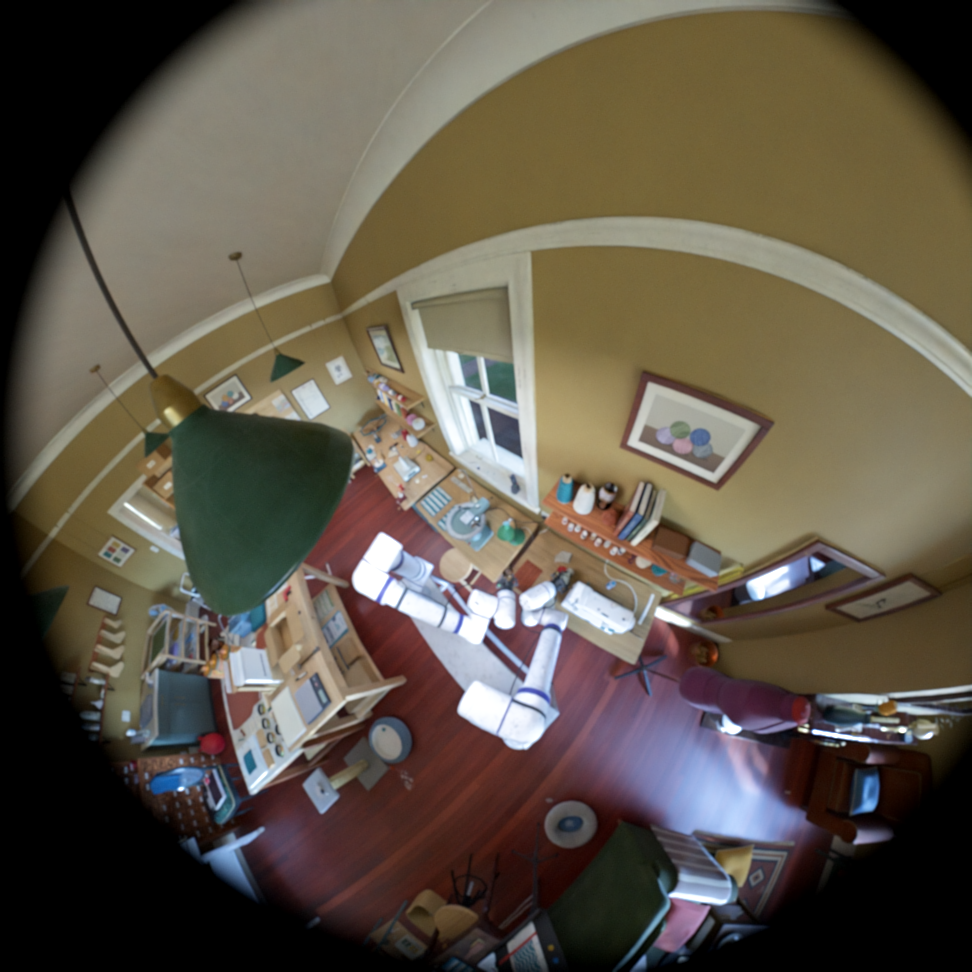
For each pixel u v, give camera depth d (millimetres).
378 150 286
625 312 452
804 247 122
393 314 1146
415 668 1163
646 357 491
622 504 904
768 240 154
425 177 405
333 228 733
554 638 719
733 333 319
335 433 238
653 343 457
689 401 471
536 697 415
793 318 210
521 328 660
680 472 597
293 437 166
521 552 1565
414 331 1096
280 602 760
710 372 403
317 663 564
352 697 547
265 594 84
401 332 1220
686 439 534
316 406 2256
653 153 168
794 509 376
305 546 130
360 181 425
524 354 719
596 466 866
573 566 1372
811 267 128
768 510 446
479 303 757
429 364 1289
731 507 544
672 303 370
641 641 926
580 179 277
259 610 616
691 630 1280
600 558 1409
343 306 1831
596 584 1258
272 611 680
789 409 301
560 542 1522
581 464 918
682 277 321
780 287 199
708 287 299
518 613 1647
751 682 292
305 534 134
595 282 445
